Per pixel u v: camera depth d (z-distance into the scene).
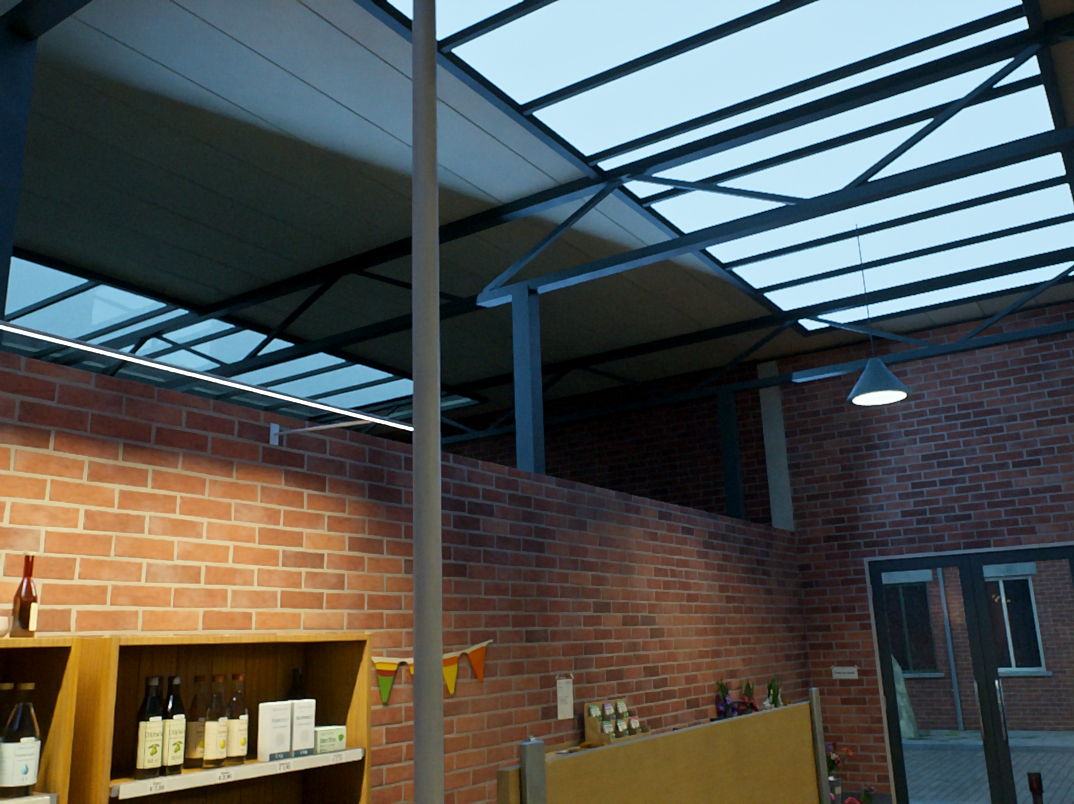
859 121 4.839
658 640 5.847
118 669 2.835
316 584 3.589
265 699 3.266
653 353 8.613
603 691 5.199
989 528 7.506
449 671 4.130
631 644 5.550
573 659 5.004
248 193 5.339
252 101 4.449
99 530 2.891
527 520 4.861
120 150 4.834
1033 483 7.391
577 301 7.228
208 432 3.295
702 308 7.481
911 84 4.369
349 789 3.214
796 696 7.700
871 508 8.045
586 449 9.751
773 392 8.740
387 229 5.866
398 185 5.313
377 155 4.981
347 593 3.717
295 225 5.763
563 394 9.921
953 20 4.055
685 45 4.099
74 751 2.509
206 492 3.246
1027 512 7.375
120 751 2.795
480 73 4.307
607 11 3.923
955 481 7.713
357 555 3.801
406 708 3.884
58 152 4.827
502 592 4.575
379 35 4.004
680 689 5.982
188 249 6.045
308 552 3.583
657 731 5.636
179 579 3.096
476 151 4.978
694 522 6.593
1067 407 7.359
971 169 4.130
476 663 4.293
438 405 0.860
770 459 8.631
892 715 7.637
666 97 4.565
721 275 6.677
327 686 3.361
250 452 3.431
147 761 2.557
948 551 7.643
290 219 5.681
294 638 3.028
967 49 4.222
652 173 5.125
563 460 9.882
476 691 4.280
